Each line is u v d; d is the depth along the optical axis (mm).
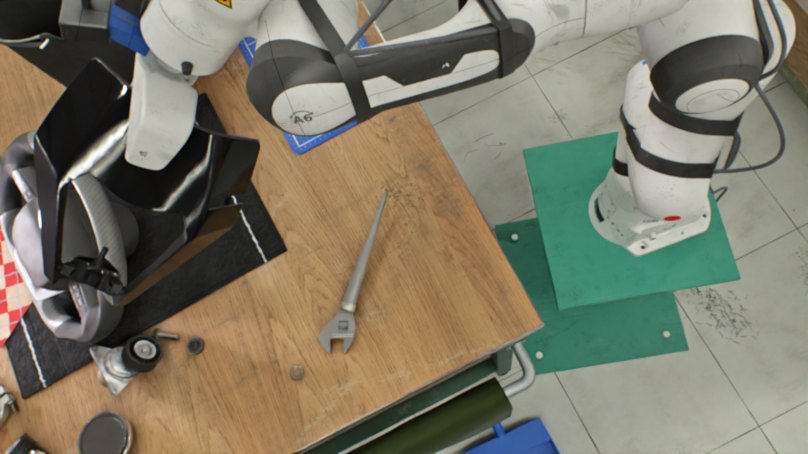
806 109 2007
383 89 594
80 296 1049
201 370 1116
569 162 1359
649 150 922
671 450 1764
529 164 1368
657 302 1874
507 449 1745
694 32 638
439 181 1168
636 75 1002
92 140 759
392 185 1177
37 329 1172
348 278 1134
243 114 1261
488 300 1092
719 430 1764
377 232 1153
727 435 1758
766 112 2020
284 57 567
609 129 2067
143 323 1151
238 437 1074
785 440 1737
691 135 865
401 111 1220
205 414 1092
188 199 809
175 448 1081
